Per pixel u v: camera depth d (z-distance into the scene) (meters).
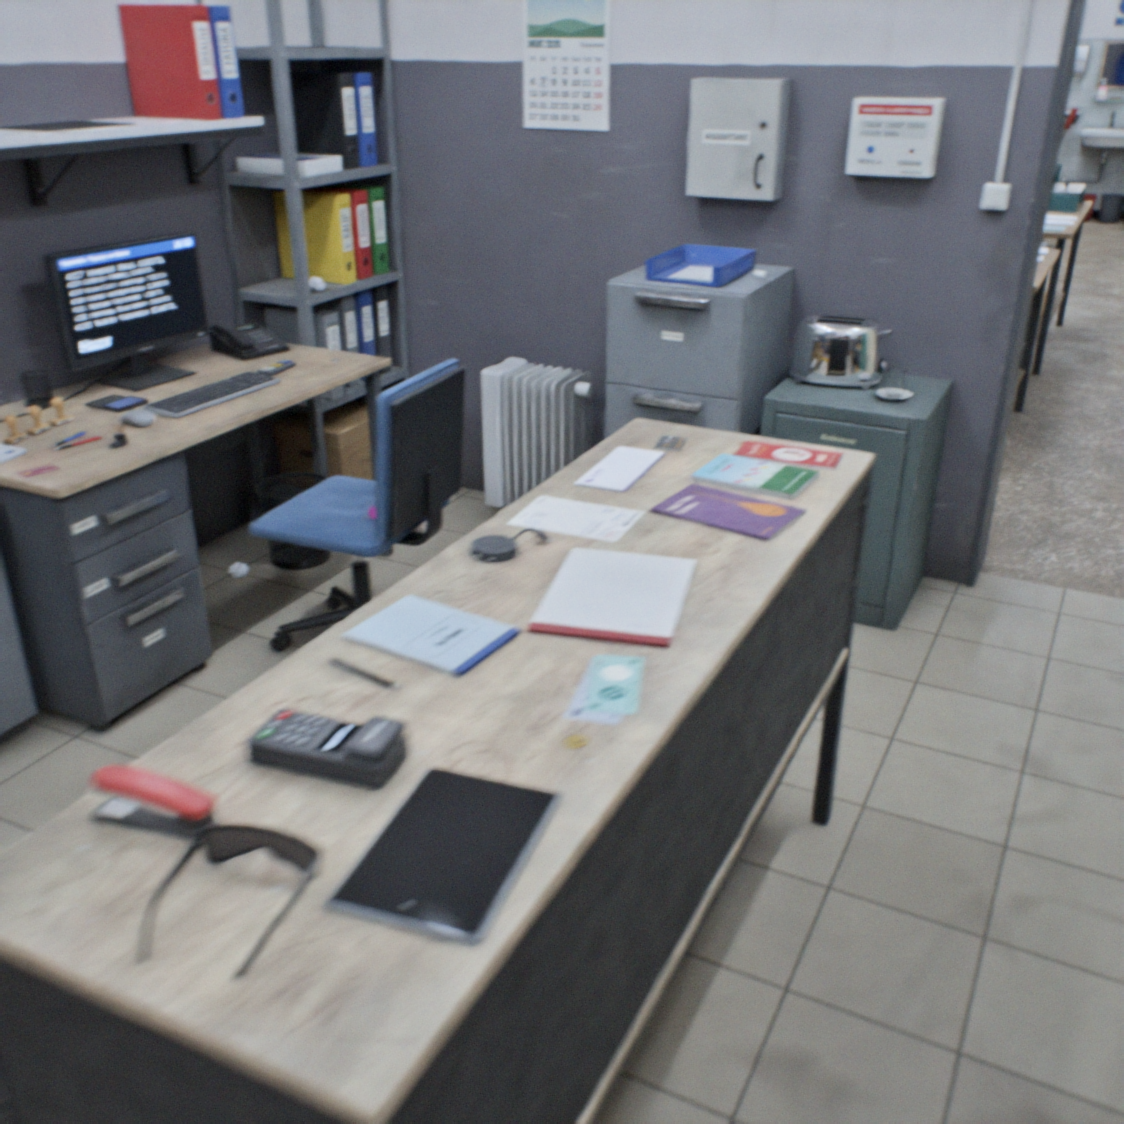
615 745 1.404
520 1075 1.221
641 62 3.798
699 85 3.637
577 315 4.258
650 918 1.555
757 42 3.610
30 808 2.820
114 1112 1.147
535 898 1.156
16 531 2.931
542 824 1.251
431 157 4.288
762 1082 2.088
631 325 3.623
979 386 3.696
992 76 3.354
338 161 4.058
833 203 3.687
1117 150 11.399
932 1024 2.212
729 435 2.496
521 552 1.929
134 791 1.234
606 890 1.364
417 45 4.143
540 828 1.245
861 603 3.673
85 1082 1.151
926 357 3.737
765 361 3.730
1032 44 3.280
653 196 3.951
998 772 2.961
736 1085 2.081
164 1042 1.041
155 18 3.434
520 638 1.653
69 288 3.320
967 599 3.865
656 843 1.514
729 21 3.625
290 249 4.275
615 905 1.406
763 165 3.640
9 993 1.154
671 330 3.567
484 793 1.300
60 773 2.952
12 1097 1.241
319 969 1.070
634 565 1.863
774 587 1.812
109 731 3.127
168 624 3.222
